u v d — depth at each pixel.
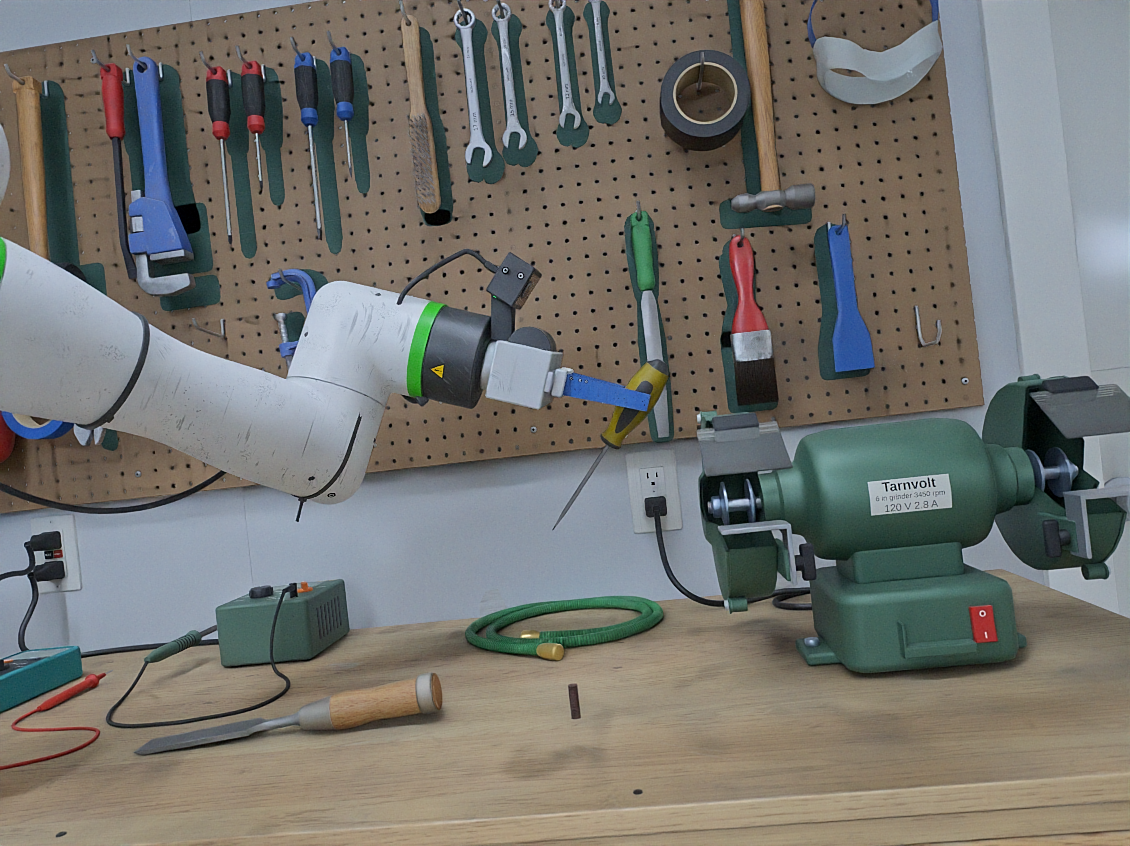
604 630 0.961
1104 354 1.200
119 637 1.230
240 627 1.017
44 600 1.241
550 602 1.158
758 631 0.920
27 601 1.243
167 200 1.136
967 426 0.759
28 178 1.151
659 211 1.135
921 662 0.710
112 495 1.204
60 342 0.601
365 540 1.197
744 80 1.057
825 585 0.784
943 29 1.126
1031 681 0.671
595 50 1.142
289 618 1.011
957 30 1.124
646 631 0.976
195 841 0.552
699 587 1.156
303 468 0.786
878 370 1.110
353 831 0.542
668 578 1.160
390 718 0.759
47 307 0.594
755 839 0.522
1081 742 0.549
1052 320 1.101
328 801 0.589
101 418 0.655
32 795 0.666
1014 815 0.508
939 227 1.103
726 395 1.128
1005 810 0.509
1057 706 0.614
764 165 1.062
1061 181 1.100
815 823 0.518
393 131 1.167
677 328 1.133
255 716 0.812
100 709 0.901
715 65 1.062
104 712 0.887
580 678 0.818
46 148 1.212
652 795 0.541
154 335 0.679
